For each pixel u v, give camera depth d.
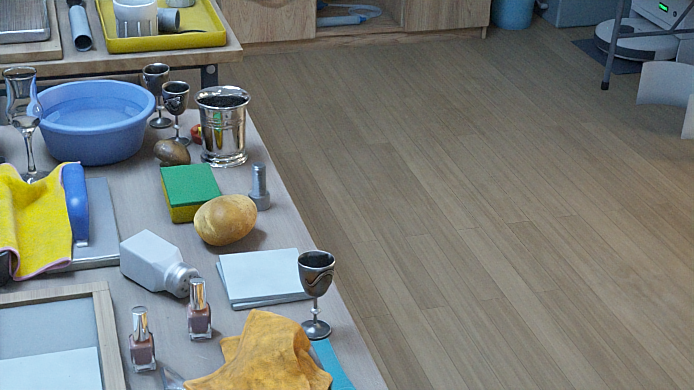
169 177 1.434
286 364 1.061
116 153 1.519
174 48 1.731
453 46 4.085
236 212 1.310
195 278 1.139
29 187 1.367
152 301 1.225
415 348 2.345
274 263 1.281
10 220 1.283
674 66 3.561
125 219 1.393
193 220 1.390
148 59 1.711
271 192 1.472
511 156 3.231
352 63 3.890
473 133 3.373
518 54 4.028
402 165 3.153
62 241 1.290
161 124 1.652
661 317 2.483
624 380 2.266
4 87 2.833
